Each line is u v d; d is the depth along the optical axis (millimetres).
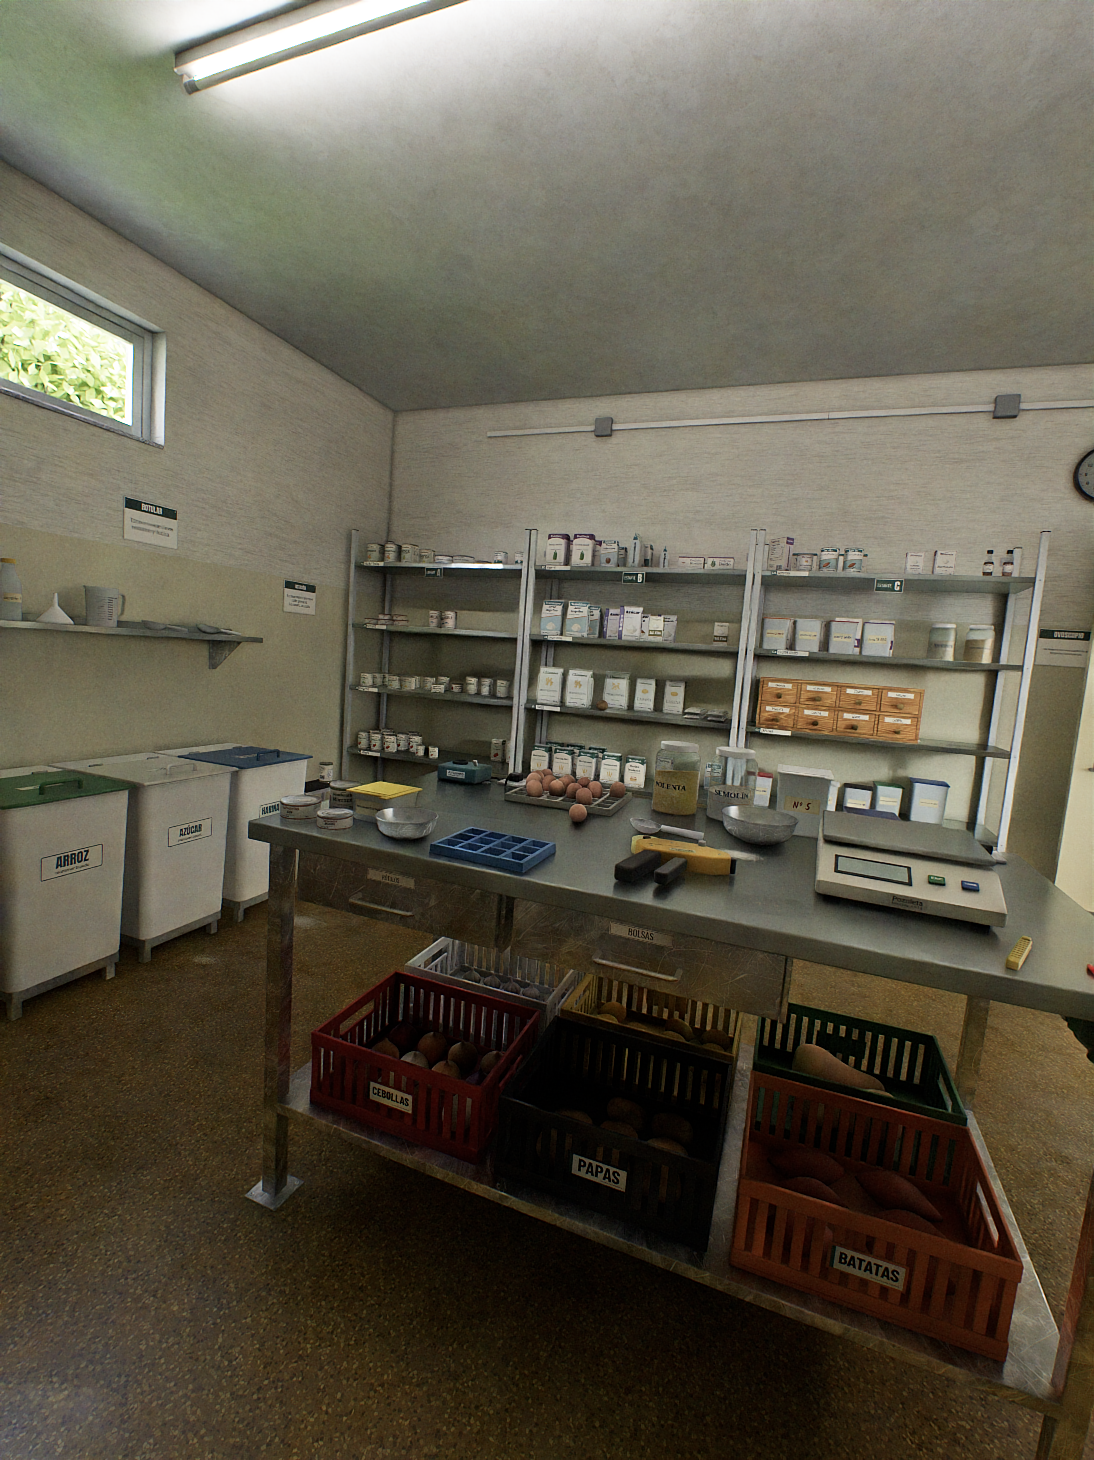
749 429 3460
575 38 1566
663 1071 1601
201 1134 1596
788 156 1882
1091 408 2924
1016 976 867
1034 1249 1433
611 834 1441
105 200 2291
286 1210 1401
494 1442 1008
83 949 2145
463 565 3668
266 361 3224
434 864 1179
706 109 1743
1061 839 2908
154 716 2862
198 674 3053
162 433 2762
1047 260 2239
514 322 2968
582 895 1079
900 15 1444
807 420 3355
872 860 1137
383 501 4223
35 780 2180
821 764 3446
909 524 3221
